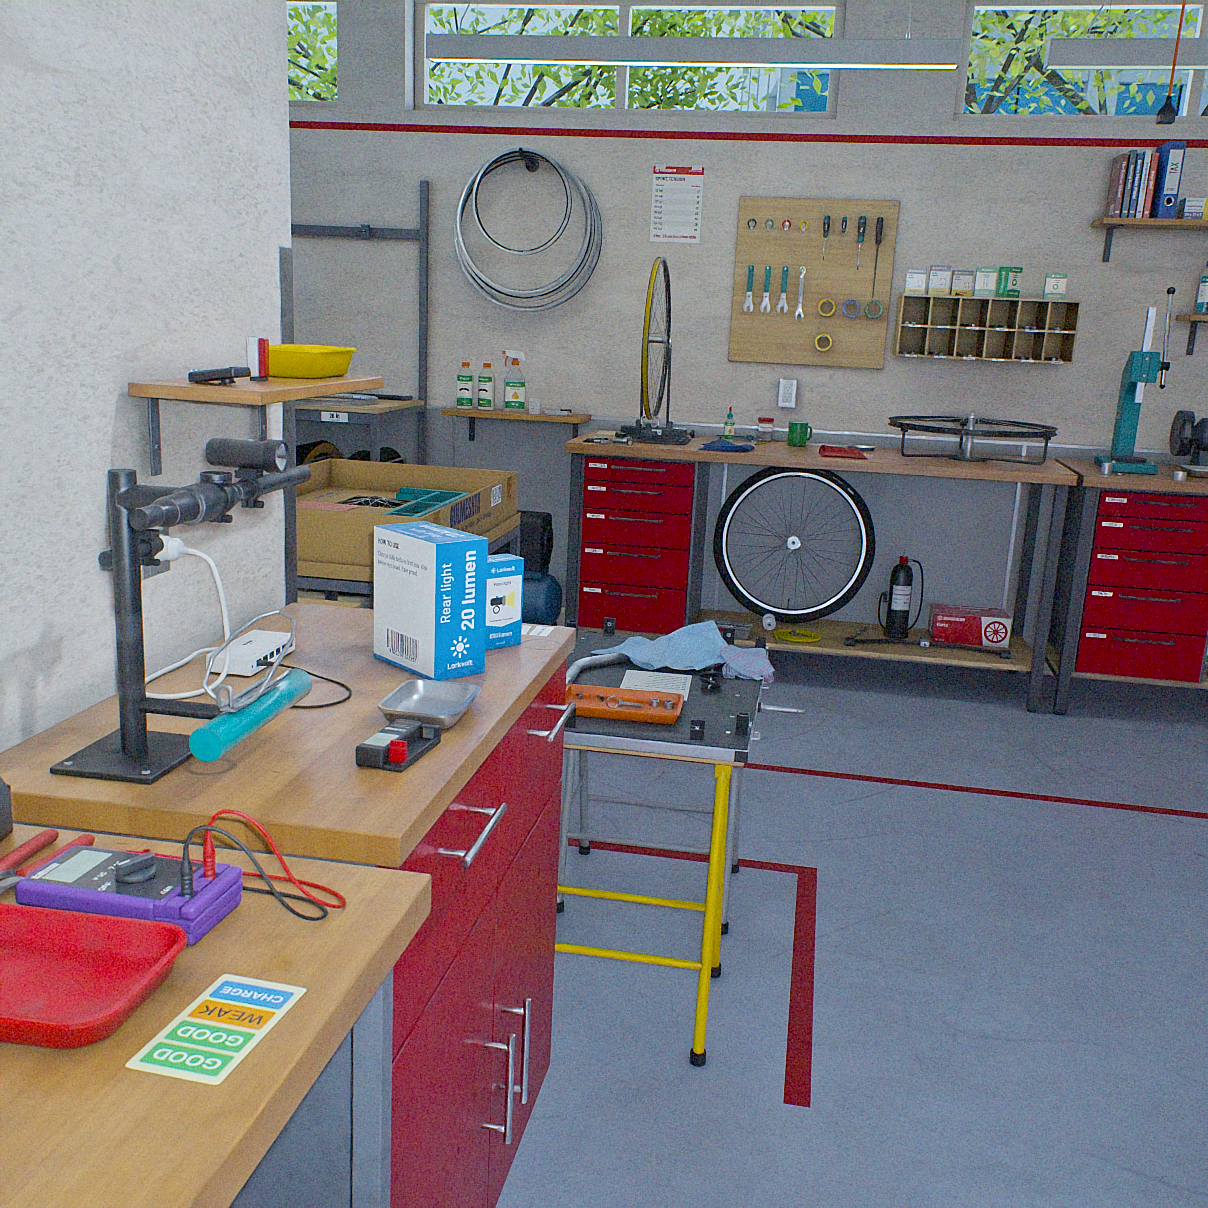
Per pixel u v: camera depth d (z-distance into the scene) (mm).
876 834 3563
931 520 5268
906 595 5062
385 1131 1218
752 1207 2056
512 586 1944
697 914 3036
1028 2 4883
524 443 5509
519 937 1917
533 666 1862
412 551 1758
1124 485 4495
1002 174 4924
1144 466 4620
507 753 1729
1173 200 4649
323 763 1436
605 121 5146
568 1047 2468
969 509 5230
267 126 2008
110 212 1602
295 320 5573
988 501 5209
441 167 5307
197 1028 910
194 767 1406
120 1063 868
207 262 1854
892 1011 2655
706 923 2437
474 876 1607
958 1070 2459
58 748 1446
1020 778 4066
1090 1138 2278
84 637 1623
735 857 3254
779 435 5302
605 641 3049
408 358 5519
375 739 1451
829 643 4972
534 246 5310
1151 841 3616
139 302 1684
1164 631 4612
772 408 5283
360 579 2824
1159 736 4563
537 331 5389
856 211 5034
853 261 5079
